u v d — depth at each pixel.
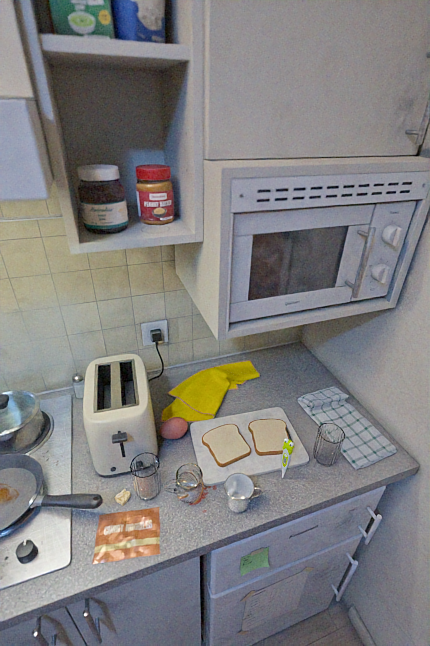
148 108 0.791
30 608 0.631
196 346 1.214
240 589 0.931
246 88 0.577
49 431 0.958
